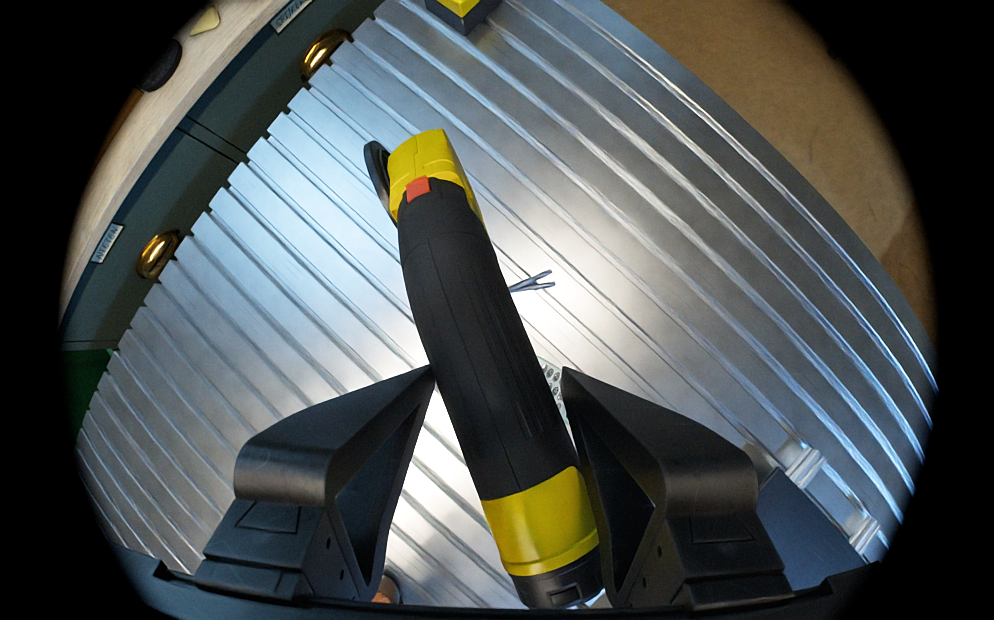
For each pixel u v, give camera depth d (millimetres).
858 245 411
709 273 422
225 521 65
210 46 388
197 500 460
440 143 194
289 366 449
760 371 421
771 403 421
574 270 439
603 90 424
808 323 417
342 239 443
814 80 1182
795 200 416
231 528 64
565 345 432
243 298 451
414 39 434
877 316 412
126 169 396
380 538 99
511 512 121
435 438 442
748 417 423
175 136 440
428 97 443
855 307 413
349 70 439
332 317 445
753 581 58
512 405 124
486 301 132
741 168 418
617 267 439
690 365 425
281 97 534
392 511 108
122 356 469
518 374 128
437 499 443
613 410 98
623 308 428
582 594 115
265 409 451
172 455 467
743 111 1202
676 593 62
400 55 435
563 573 116
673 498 68
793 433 432
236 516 66
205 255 454
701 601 56
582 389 119
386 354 442
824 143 1187
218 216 463
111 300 527
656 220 424
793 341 430
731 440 424
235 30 386
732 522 67
